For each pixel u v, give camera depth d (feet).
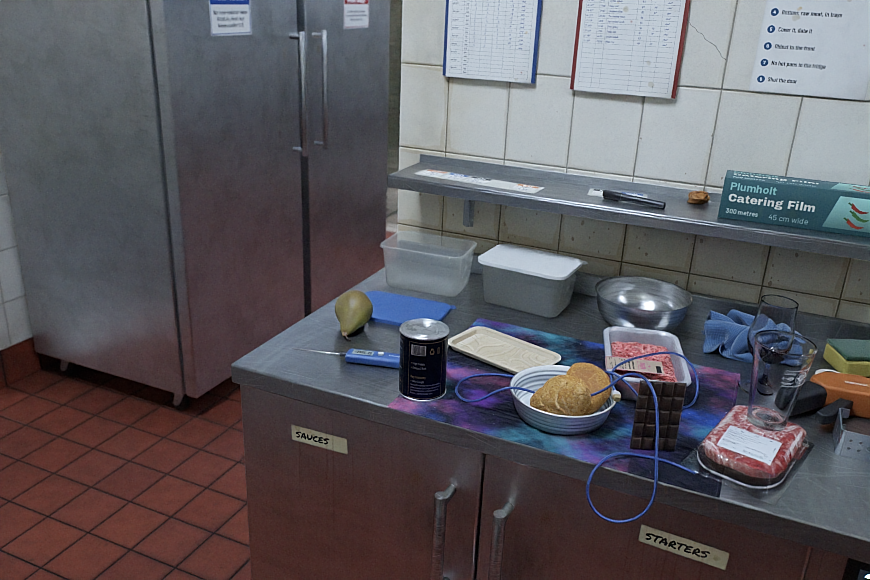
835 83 4.912
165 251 8.427
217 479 8.222
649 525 3.886
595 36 5.393
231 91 8.537
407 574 4.700
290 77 9.496
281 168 9.679
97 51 7.910
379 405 4.282
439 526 4.208
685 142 5.411
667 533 3.855
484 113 5.954
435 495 4.171
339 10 10.221
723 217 5.050
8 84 8.592
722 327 5.099
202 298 8.744
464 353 4.888
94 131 8.287
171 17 7.526
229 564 7.035
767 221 4.953
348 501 4.708
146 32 7.575
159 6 7.419
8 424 9.048
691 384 4.640
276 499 4.970
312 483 4.787
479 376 4.624
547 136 5.807
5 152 8.972
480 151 6.069
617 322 5.155
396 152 17.411
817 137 5.061
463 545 4.439
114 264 8.826
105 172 8.416
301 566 5.078
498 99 5.871
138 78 7.802
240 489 8.068
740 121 5.221
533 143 5.869
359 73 10.998
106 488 7.999
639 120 5.493
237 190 8.957
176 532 7.411
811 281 5.364
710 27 5.113
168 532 7.407
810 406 4.332
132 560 7.038
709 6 5.076
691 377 4.725
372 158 11.830
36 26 8.143
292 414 4.668
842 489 3.712
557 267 5.472
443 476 4.336
